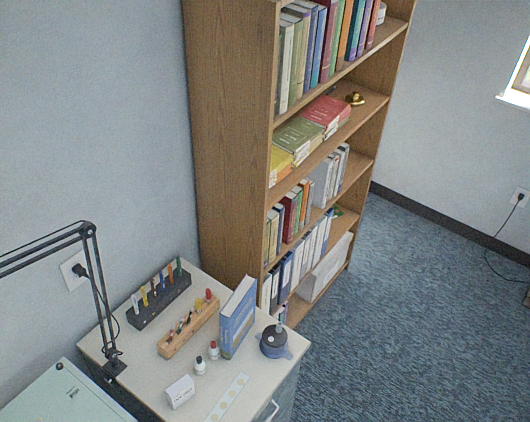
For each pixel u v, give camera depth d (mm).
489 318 2728
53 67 1088
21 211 1194
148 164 1501
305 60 1396
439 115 2800
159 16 1271
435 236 3156
